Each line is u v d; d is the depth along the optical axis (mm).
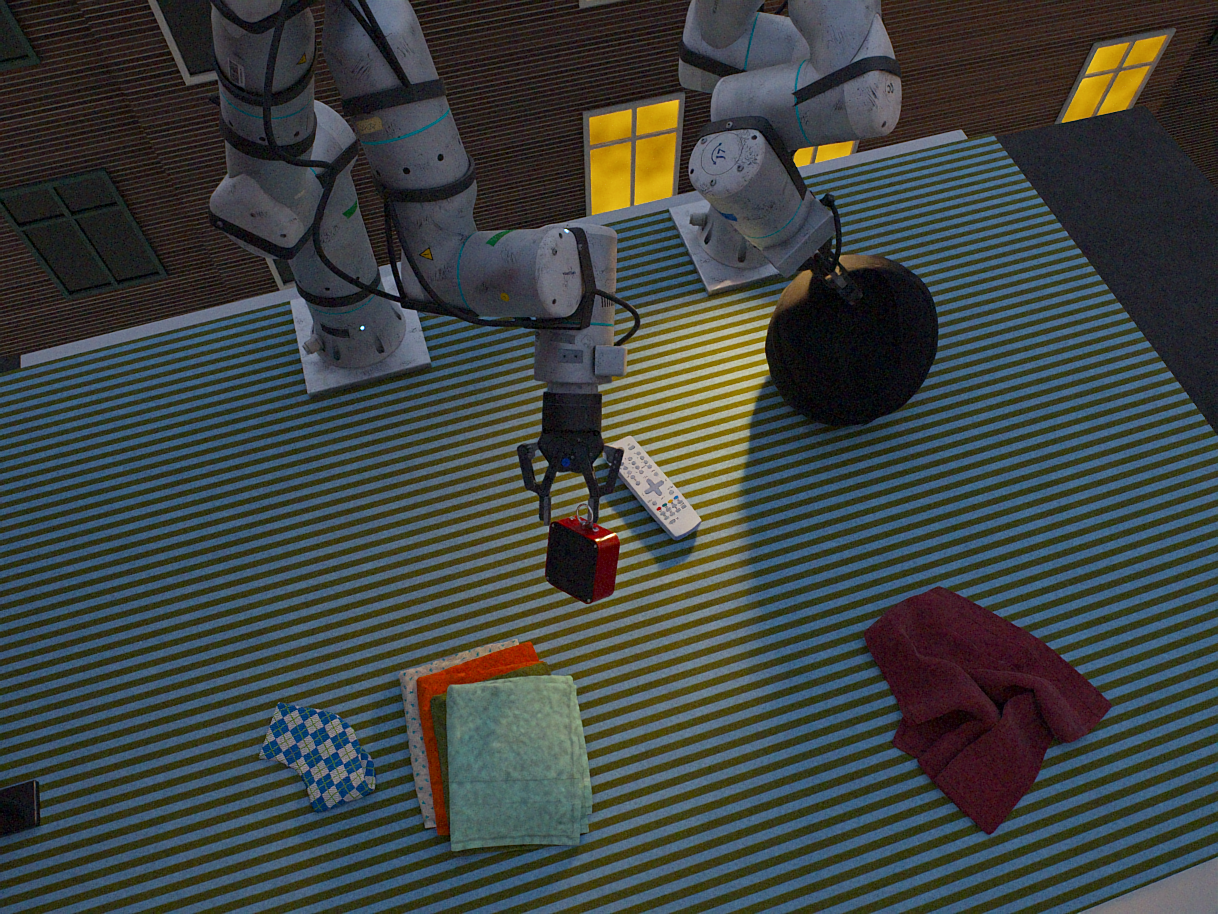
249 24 891
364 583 1382
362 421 1521
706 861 1190
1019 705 1236
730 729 1272
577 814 1198
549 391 1176
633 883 1178
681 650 1328
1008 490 1448
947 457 1478
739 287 1648
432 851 1199
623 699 1294
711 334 1601
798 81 1078
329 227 1330
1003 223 1722
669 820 1215
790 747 1259
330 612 1360
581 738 1241
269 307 1639
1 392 1556
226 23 918
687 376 1559
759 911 1160
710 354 1580
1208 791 1224
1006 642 1319
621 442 1471
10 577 1390
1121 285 2714
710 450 1488
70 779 1245
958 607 1345
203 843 1204
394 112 969
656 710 1286
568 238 1065
